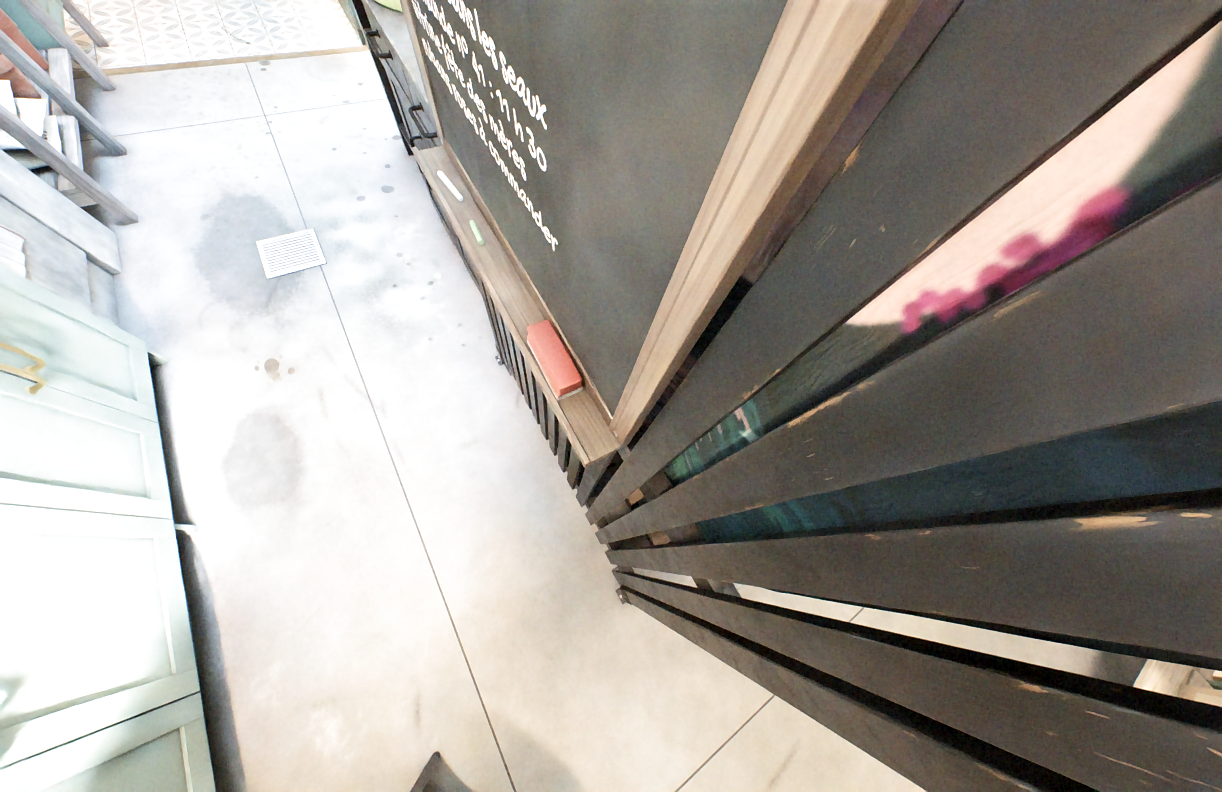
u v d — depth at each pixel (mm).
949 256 173
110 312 1329
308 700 997
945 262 174
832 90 106
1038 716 152
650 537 1146
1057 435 110
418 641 1085
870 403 159
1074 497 174
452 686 1054
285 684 1003
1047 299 100
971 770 193
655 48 158
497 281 530
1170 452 142
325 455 1261
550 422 1041
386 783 953
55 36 1621
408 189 1832
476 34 317
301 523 1167
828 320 160
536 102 273
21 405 825
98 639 767
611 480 668
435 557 1182
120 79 1857
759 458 246
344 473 1246
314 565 1126
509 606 1156
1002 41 89
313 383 1358
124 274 1427
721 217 161
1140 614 111
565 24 205
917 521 171
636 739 1065
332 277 1558
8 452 766
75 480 859
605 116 208
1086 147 129
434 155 620
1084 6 78
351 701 1009
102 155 1646
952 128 103
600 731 1060
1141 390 93
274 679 1004
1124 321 91
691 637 623
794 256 161
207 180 1673
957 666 177
